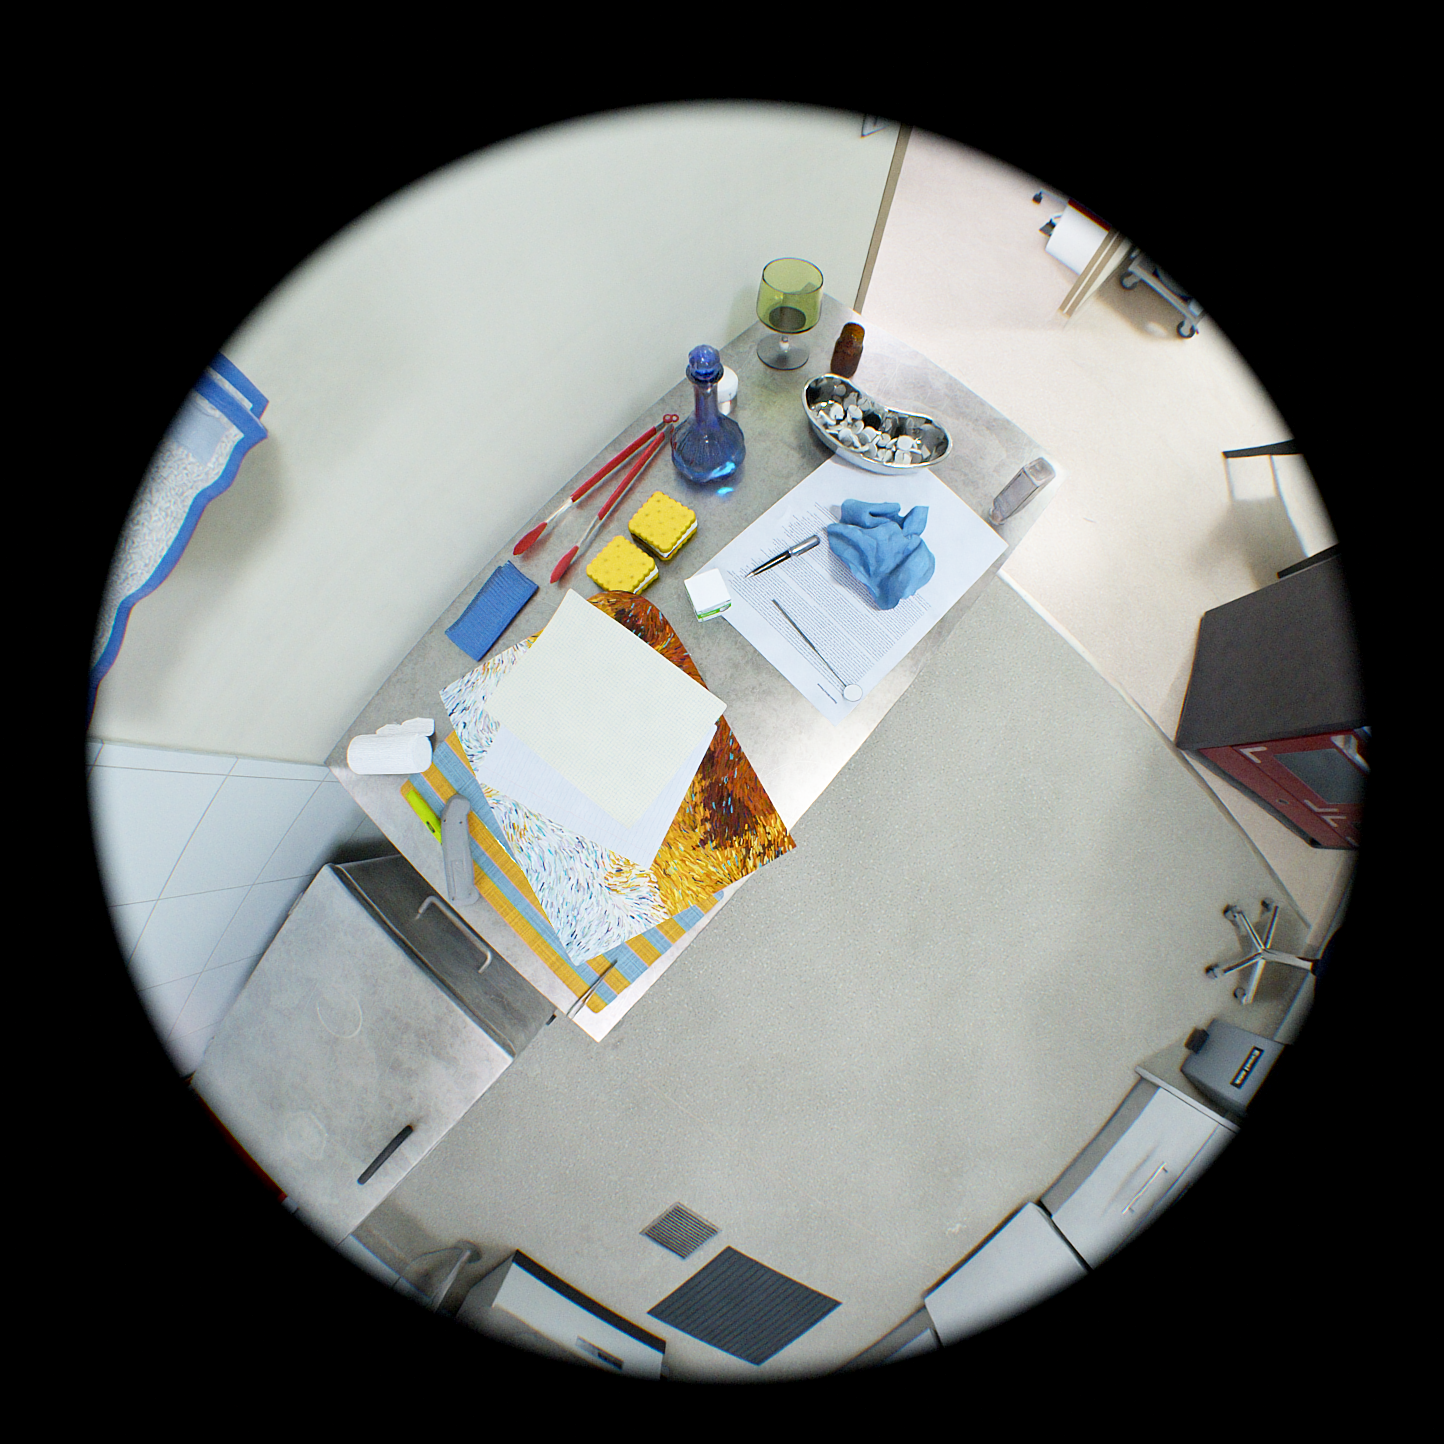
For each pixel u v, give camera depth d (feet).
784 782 2.337
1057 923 4.994
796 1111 4.772
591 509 2.463
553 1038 4.825
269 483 1.260
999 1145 4.722
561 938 2.244
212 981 2.478
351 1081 2.104
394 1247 4.448
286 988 2.147
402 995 2.163
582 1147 4.695
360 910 2.202
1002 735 5.194
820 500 2.477
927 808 5.109
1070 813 5.117
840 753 2.353
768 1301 4.477
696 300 2.200
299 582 1.620
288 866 2.626
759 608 2.414
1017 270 5.957
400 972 2.175
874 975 4.932
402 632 2.334
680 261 1.906
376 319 1.166
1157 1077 4.790
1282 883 5.037
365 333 1.173
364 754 2.143
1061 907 5.012
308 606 1.730
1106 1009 4.890
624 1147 4.705
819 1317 4.438
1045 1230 4.022
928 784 5.134
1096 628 5.339
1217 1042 4.559
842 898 5.010
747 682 2.381
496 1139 4.682
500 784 2.310
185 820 1.707
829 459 2.503
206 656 1.431
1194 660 5.327
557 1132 4.709
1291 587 3.947
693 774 2.331
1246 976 4.916
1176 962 4.944
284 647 1.746
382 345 1.249
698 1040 4.846
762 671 2.387
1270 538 5.563
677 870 2.283
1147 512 5.526
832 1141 4.735
